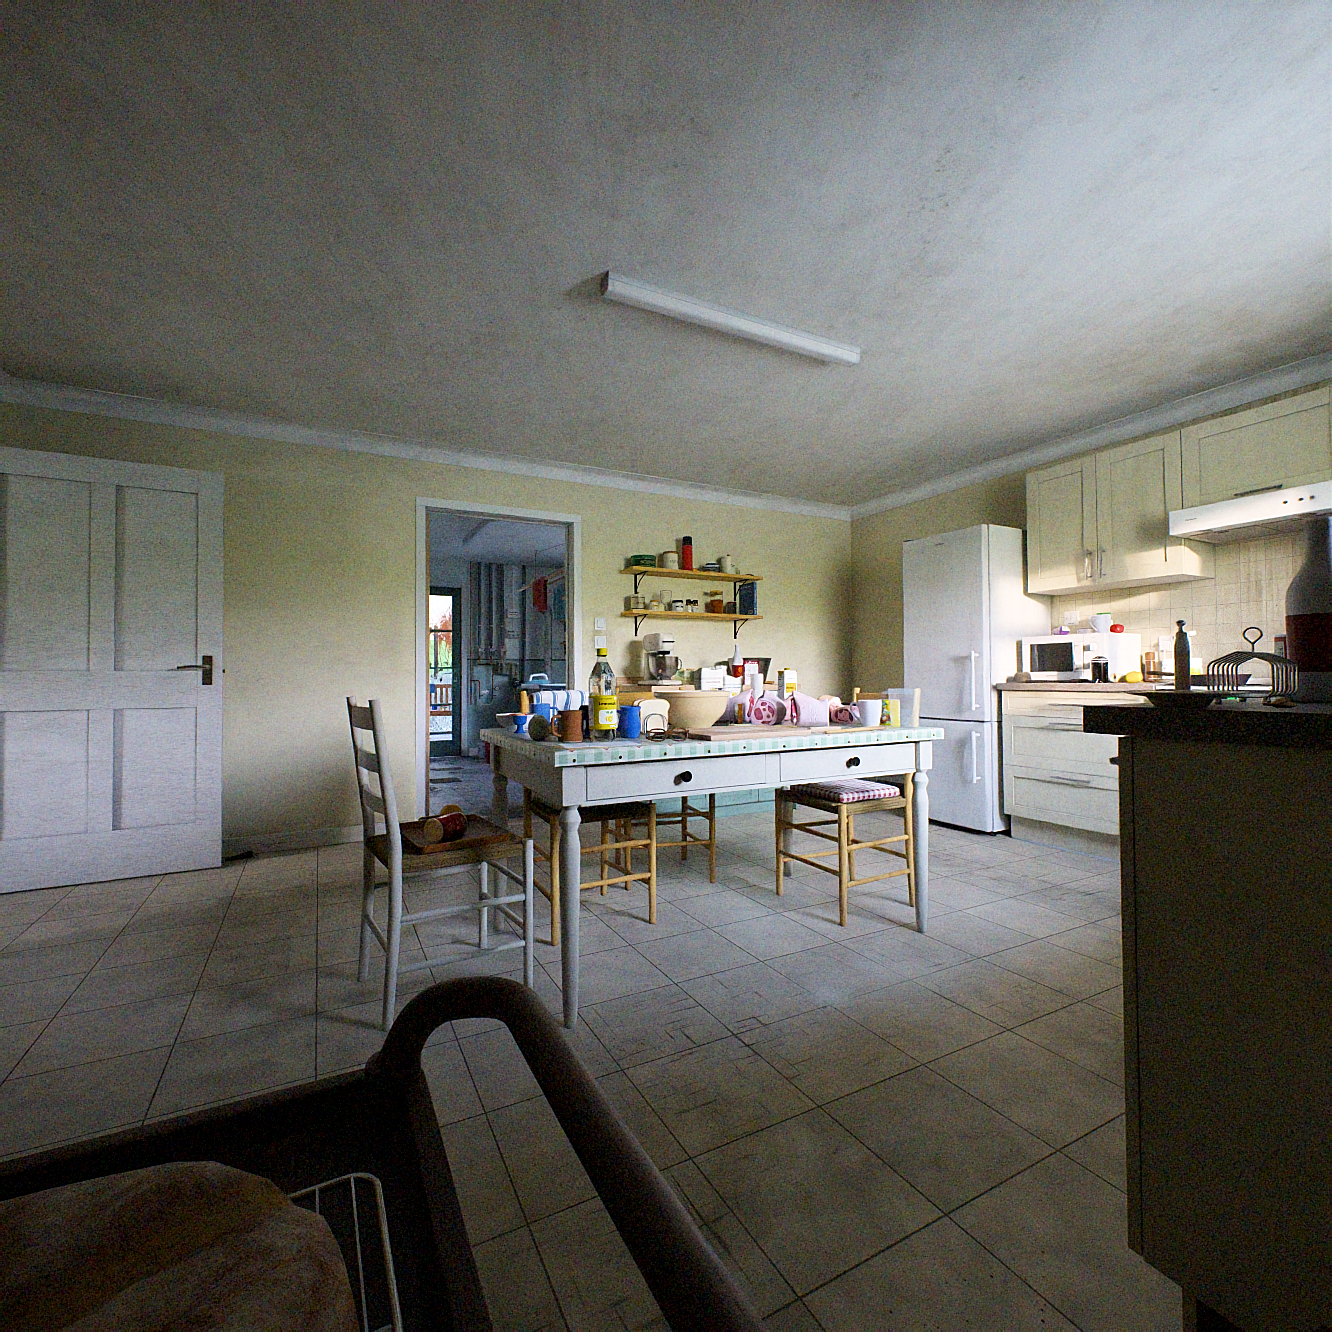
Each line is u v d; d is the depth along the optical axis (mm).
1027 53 1514
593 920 2561
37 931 2484
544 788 1963
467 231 2105
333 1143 344
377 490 3916
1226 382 3232
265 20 1427
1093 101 1642
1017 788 3714
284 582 3681
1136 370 3098
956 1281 1026
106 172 1851
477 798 5175
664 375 3118
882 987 1995
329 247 2178
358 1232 265
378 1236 287
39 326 2652
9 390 3143
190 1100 1480
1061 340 2815
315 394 3302
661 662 4233
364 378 3130
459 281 2370
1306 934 747
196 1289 173
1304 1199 748
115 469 3131
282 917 2614
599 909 2682
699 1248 202
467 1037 1732
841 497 5270
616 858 3310
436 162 1822
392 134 1728
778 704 2570
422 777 3989
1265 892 780
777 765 2120
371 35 1462
